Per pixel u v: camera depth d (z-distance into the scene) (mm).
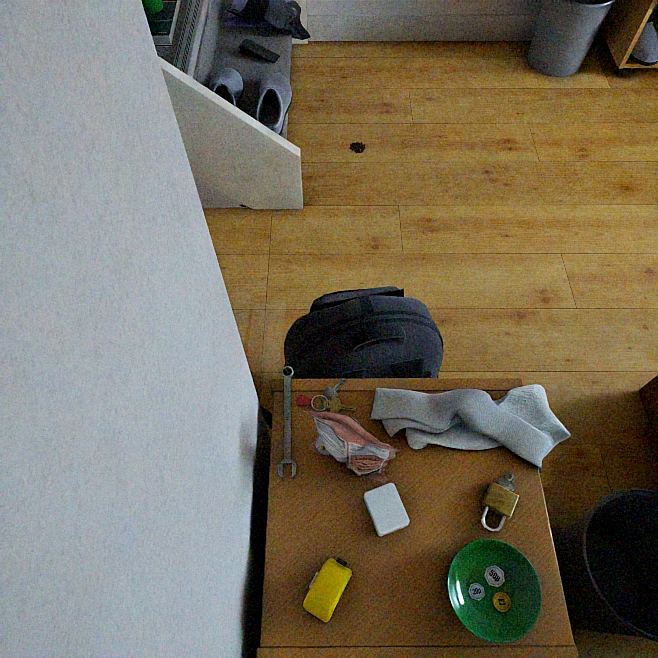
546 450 800
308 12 1997
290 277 1502
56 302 215
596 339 1399
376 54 2037
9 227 183
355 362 903
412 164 1732
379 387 840
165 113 360
